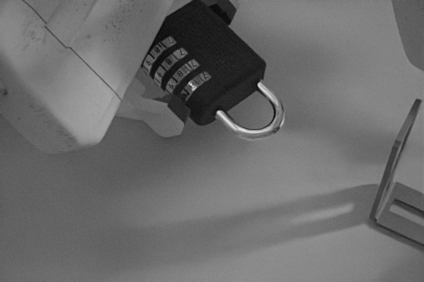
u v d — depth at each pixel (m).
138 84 0.423
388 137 0.514
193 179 0.507
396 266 0.476
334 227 0.489
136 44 0.416
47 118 0.377
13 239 0.495
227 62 0.457
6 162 0.518
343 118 0.522
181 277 0.479
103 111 0.394
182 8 0.474
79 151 0.520
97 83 0.394
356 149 0.511
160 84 0.461
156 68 0.459
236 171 0.508
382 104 0.525
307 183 0.502
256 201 0.499
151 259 0.485
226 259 0.483
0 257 0.490
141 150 0.518
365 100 0.527
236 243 0.487
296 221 0.491
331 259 0.480
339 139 0.515
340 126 0.519
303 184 0.502
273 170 0.507
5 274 0.485
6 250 0.492
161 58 0.457
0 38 0.361
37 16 0.375
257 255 0.483
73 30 0.392
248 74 0.455
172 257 0.485
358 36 0.549
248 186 0.503
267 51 0.547
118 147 0.520
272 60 0.544
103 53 0.399
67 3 0.392
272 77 0.538
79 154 0.519
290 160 0.510
